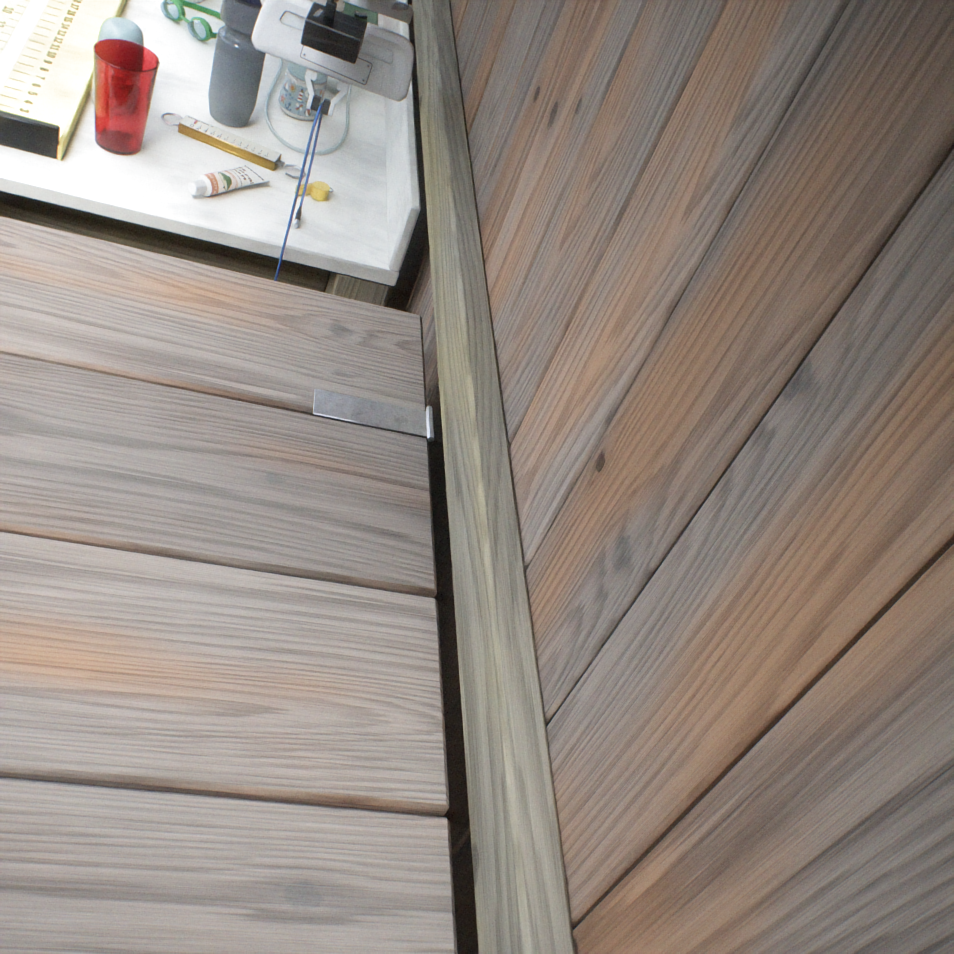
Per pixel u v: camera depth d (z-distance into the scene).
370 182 1.626
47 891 0.681
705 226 0.664
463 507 0.956
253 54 1.515
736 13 0.675
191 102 1.606
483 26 1.412
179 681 0.817
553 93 1.038
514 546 0.884
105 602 0.843
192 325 1.109
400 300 1.650
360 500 1.018
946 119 0.457
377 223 1.551
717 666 0.558
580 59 0.973
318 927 0.725
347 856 0.767
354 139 1.702
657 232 0.735
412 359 1.198
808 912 0.450
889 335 0.468
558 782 0.732
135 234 1.496
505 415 1.006
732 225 0.630
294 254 1.444
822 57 0.564
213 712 0.809
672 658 0.606
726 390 0.601
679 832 0.563
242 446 1.014
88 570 0.858
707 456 0.609
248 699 0.827
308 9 1.258
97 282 1.104
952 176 0.446
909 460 0.440
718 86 0.682
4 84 1.452
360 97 1.810
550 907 0.670
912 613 0.421
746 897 0.495
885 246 0.482
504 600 0.838
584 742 0.702
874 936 0.410
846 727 0.448
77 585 0.845
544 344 0.930
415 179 1.455
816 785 0.460
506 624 0.821
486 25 1.395
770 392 0.556
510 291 1.061
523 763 0.738
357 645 0.899
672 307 0.695
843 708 0.452
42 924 0.667
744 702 0.527
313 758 0.811
